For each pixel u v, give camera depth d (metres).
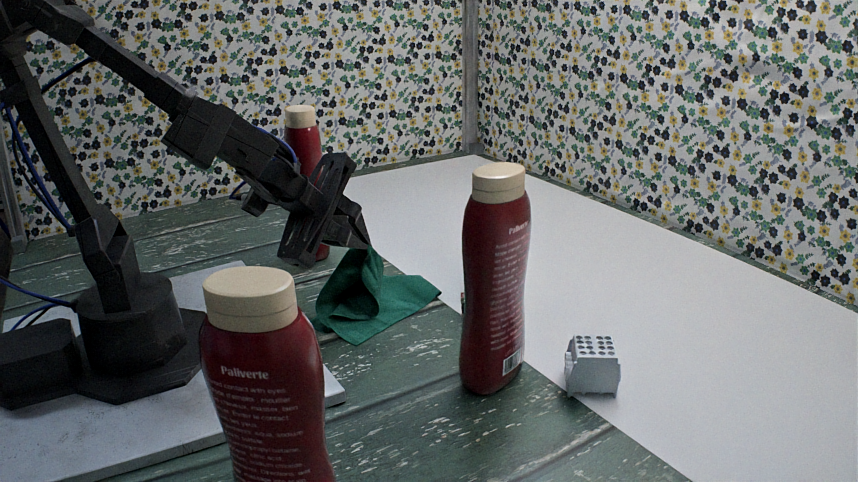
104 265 0.600
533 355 0.724
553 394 0.654
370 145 1.453
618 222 1.118
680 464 0.537
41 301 0.854
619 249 1.005
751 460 0.529
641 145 1.122
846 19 0.704
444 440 0.591
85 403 0.602
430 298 0.849
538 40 1.293
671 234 1.061
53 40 0.988
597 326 0.781
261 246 1.042
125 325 0.623
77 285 0.907
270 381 0.375
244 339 0.366
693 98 0.990
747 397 0.622
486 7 1.414
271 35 1.230
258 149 0.638
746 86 0.891
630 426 0.595
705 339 0.739
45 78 1.005
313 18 1.266
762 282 0.878
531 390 0.662
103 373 0.643
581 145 1.263
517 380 0.680
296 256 0.697
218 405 0.396
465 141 1.586
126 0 1.041
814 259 0.850
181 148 0.598
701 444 0.560
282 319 0.370
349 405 0.644
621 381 0.668
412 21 1.395
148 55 1.106
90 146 1.103
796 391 0.621
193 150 0.602
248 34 1.203
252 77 1.241
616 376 0.628
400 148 1.501
